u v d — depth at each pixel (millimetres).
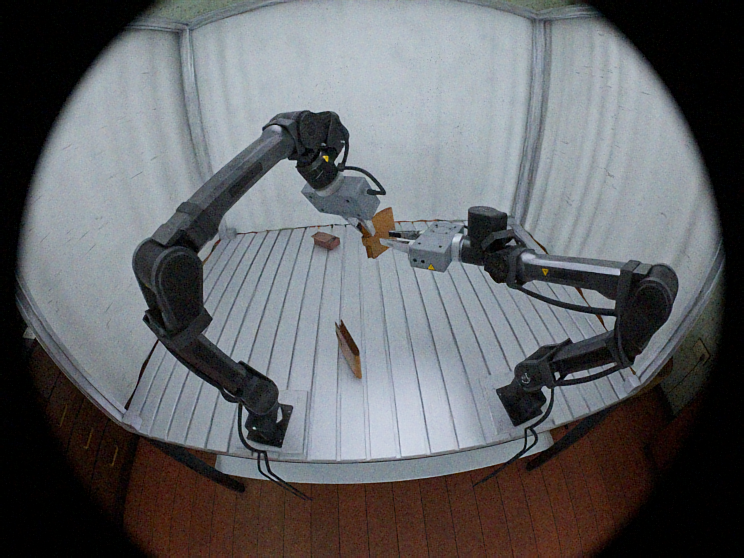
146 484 864
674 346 370
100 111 380
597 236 718
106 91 373
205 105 839
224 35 663
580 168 740
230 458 897
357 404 573
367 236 636
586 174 726
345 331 636
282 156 349
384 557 751
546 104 832
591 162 686
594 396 514
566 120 745
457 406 555
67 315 359
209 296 869
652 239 473
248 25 660
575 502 783
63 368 304
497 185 1129
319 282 910
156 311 288
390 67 825
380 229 654
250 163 307
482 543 751
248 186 315
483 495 934
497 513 852
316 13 669
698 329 787
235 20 633
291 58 777
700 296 295
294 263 1009
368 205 495
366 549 784
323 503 953
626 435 963
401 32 736
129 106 497
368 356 675
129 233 597
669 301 184
